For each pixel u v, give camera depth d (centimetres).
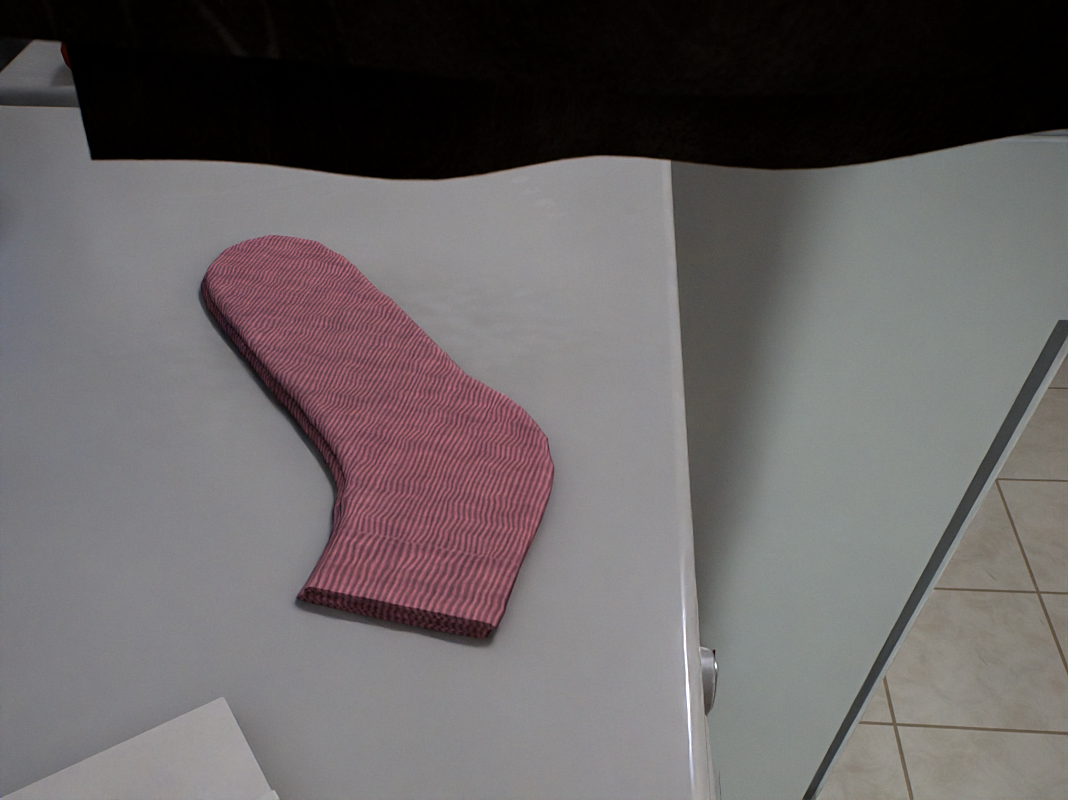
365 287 39.5
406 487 31.5
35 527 31.6
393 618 28.5
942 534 77.9
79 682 27.4
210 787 24.0
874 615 87.1
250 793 23.8
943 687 146.3
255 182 47.1
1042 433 184.1
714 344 64.7
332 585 28.8
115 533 31.4
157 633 28.6
